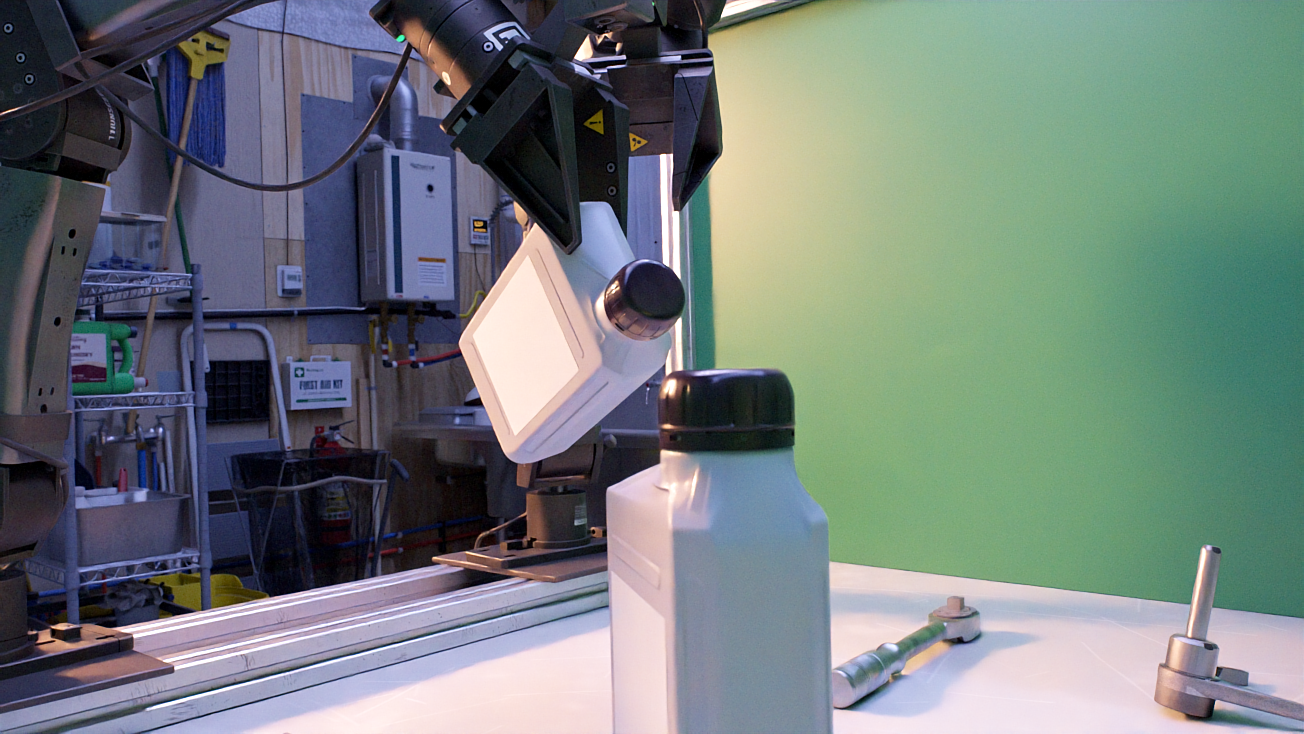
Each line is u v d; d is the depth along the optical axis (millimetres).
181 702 751
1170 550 1032
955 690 778
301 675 821
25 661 717
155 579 3485
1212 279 1002
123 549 2735
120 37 697
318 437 4429
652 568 336
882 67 1227
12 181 684
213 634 893
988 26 1142
